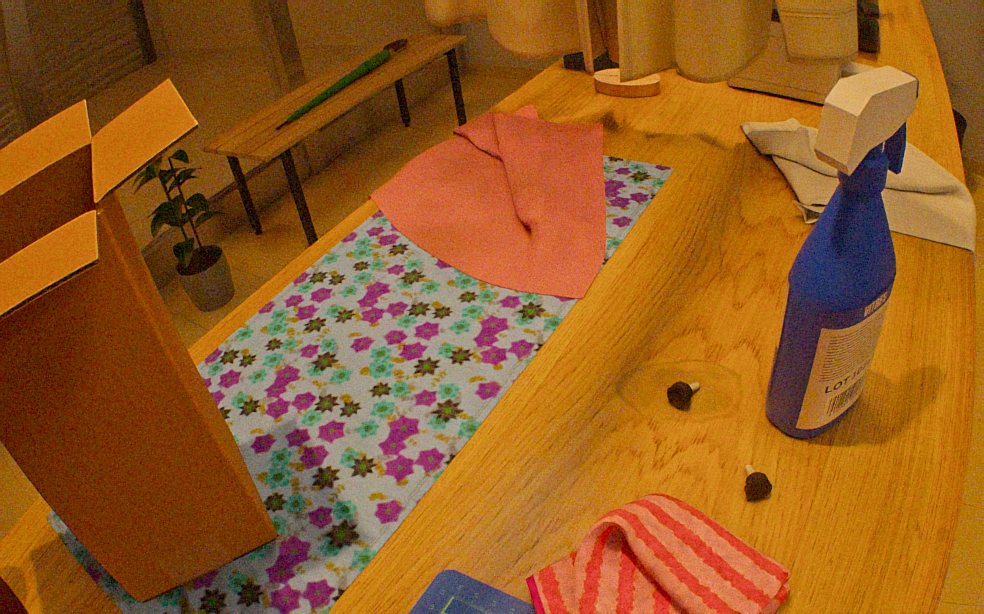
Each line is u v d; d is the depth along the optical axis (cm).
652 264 64.3
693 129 85.8
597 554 38.1
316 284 68.8
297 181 229.8
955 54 213.1
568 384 53.8
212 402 48.4
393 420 53.0
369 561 43.2
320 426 53.4
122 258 29.9
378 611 40.2
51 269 23.6
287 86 270.4
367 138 321.5
